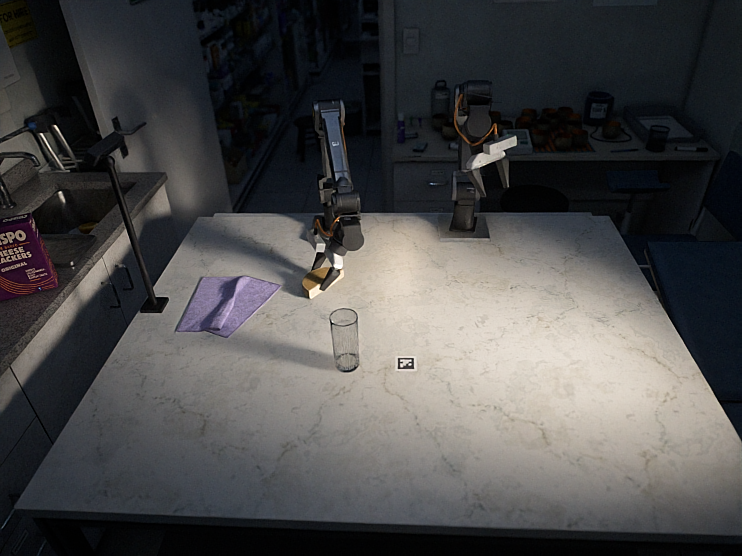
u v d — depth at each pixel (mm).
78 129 2548
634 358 1303
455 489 1040
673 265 1697
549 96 2896
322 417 1193
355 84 6205
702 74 2684
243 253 1746
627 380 1247
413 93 2939
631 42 2718
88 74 2027
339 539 1637
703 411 1166
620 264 1619
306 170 4359
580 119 2726
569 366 1290
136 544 1894
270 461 1106
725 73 2482
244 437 1157
